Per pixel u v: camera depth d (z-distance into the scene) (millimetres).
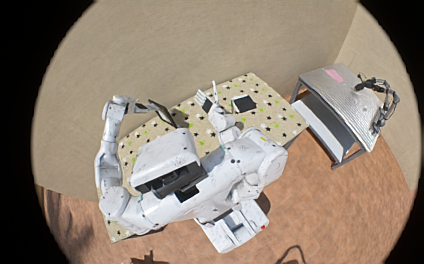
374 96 1253
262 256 1156
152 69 716
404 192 1083
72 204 1334
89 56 374
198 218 534
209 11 573
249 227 997
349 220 1190
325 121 1597
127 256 1104
